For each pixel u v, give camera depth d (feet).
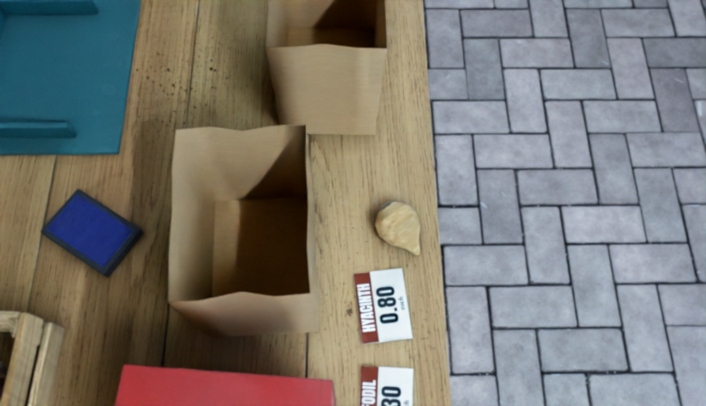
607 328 4.846
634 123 5.543
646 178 5.337
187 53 2.479
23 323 1.790
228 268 2.141
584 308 4.896
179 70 2.447
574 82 5.697
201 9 2.564
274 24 2.055
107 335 2.049
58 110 2.351
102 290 2.106
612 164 5.382
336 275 2.140
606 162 5.388
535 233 5.127
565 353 4.757
